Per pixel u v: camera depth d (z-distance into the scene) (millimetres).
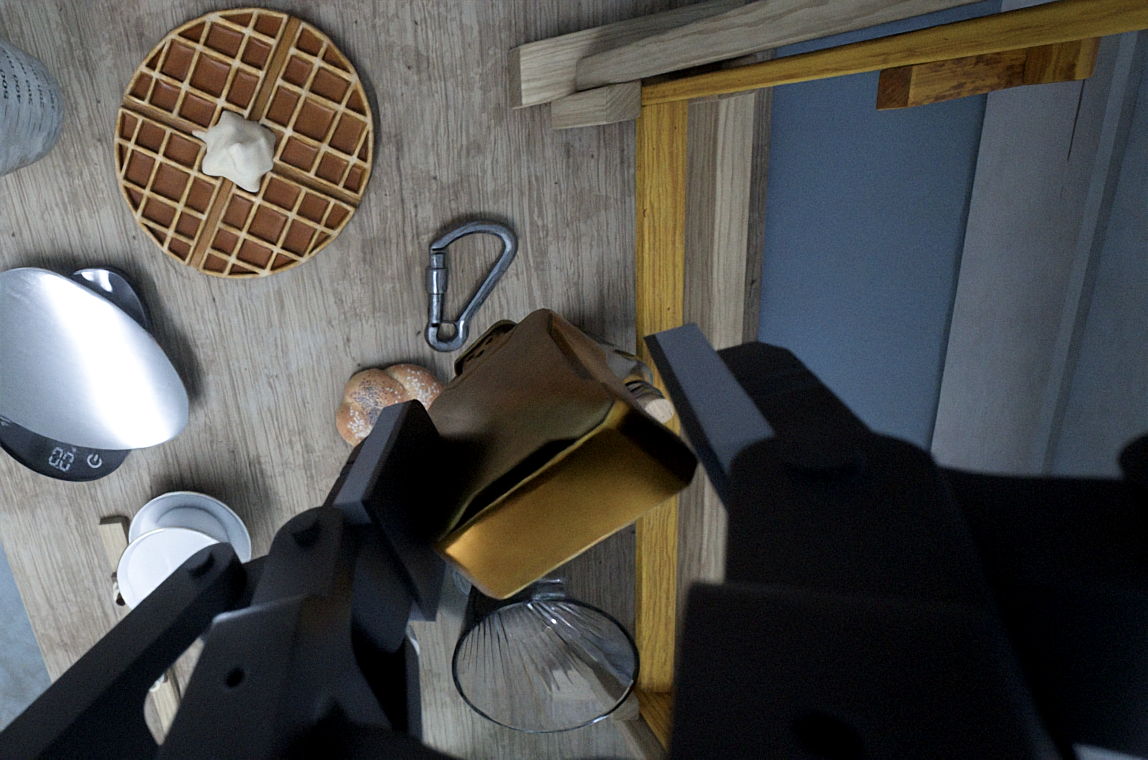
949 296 248
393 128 344
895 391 278
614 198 339
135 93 346
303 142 340
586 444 68
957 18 229
